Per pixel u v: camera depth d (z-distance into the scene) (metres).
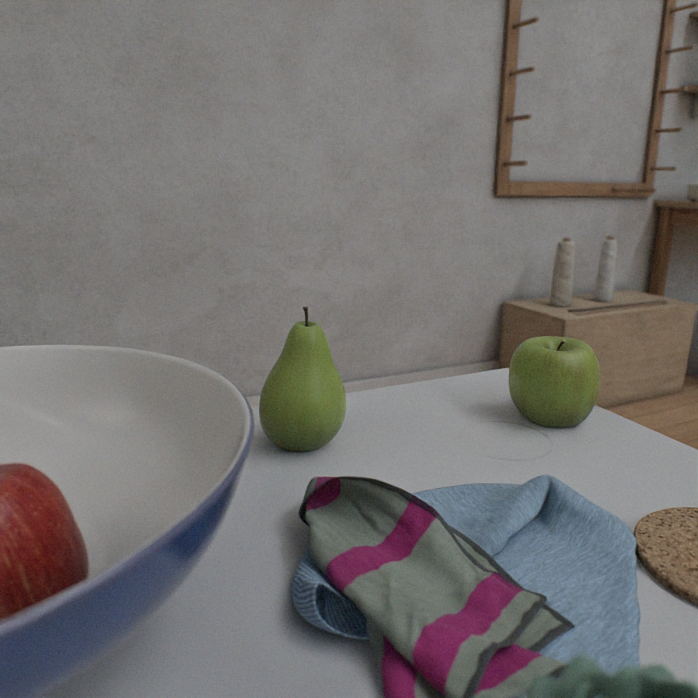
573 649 0.250
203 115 1.878
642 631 0.263
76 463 0.341
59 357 0.369
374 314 2.342
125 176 1.829
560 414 0.469
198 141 1.893
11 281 1.770
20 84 1.646
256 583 0.296
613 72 2.532
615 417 0.507
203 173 1.926
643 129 2.693
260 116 1.955
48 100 1.686
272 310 2.156
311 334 0.417
